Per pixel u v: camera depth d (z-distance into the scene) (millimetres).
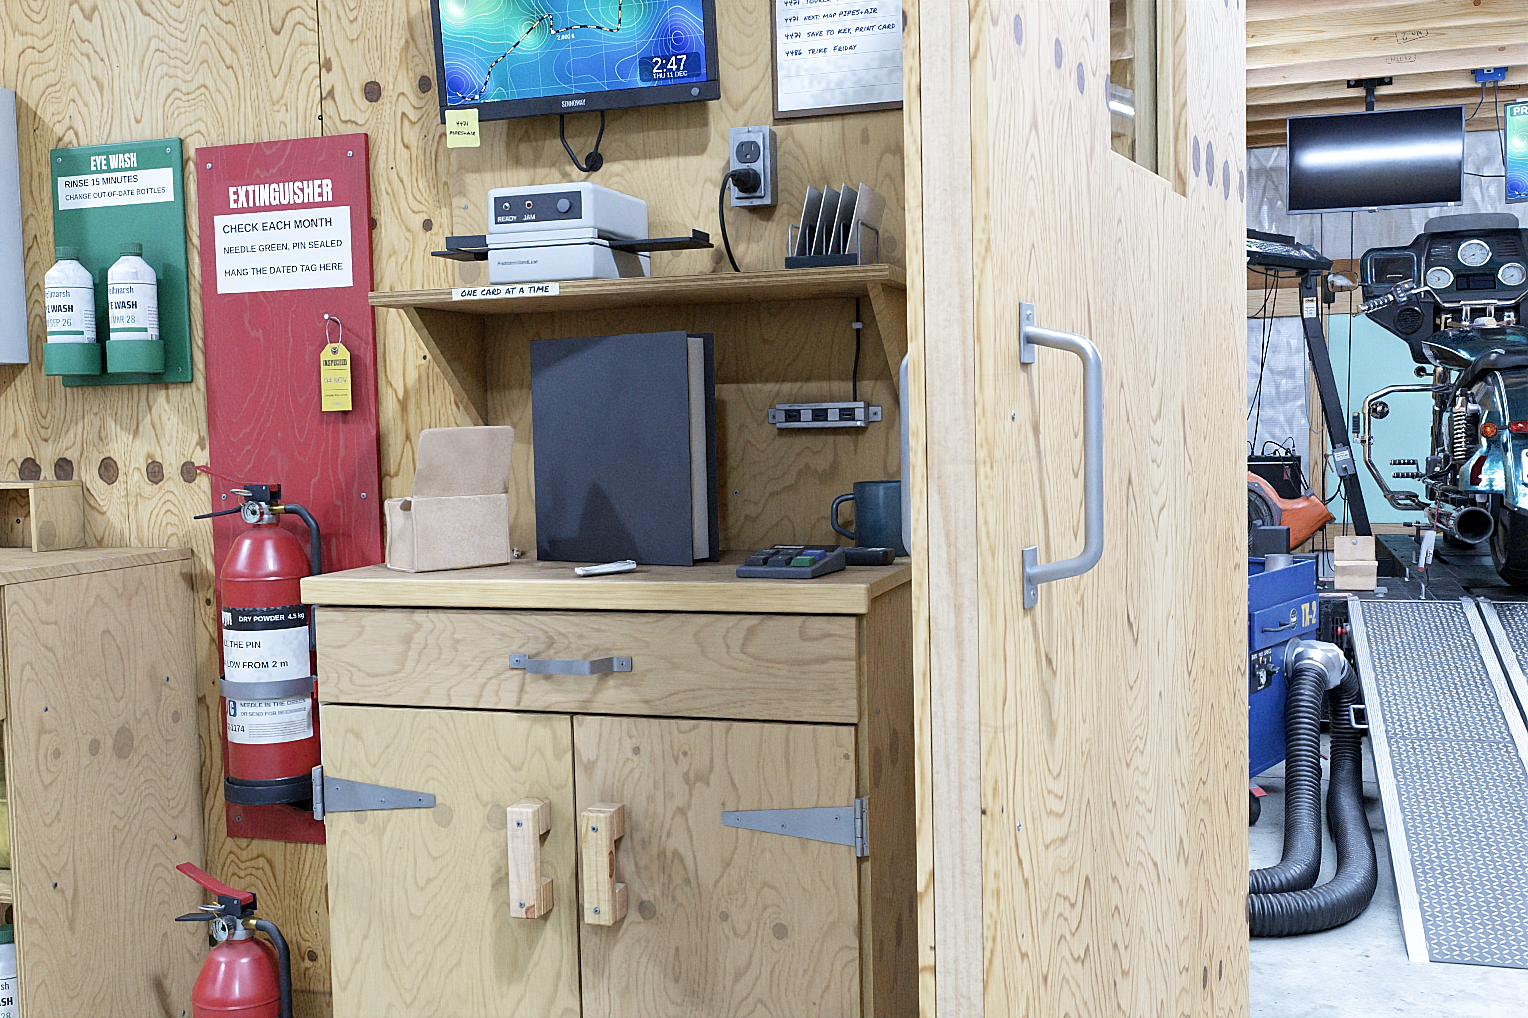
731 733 1713
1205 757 1689
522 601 1776
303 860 2394
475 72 2128
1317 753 3913
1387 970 2972
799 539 2098
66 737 2165
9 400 2510
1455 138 6630
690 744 1729
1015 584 1104
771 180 2042
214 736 2430
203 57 2353
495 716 1803
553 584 1762
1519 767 3772
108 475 2460
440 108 2151
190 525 2418
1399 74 6437
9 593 2067
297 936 2407
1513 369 5047
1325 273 8123
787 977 1712
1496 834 3464
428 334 2074
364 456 2299
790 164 2067
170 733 2372
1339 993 2861
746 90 2079
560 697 1777
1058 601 1198
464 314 2165
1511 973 2941
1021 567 1116
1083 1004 1269
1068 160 1212
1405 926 3129
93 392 2458
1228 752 1803
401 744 1844
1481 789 3679
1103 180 1303
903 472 1213
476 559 1946
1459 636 4639
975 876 1085
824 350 2069
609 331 2164
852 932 1685
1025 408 1121
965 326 1062
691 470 1917
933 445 1079
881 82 2012
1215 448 1723
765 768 1703
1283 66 6569
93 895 2214
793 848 1699
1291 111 7329
